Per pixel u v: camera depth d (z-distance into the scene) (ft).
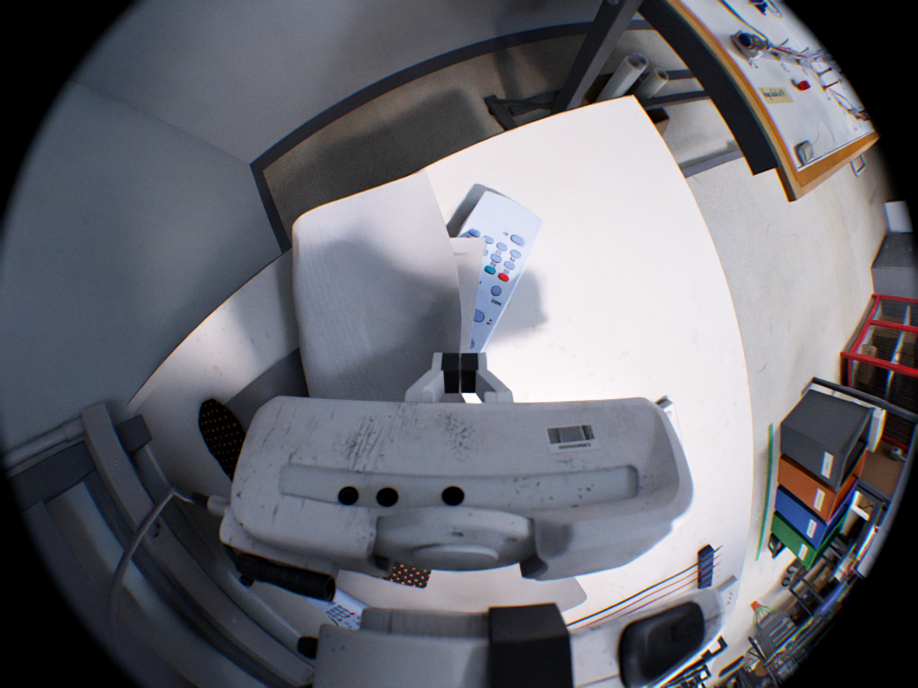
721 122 3.153
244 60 1.647
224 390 0.906
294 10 1.393
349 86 2.926
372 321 0.738
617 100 0.729
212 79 1.599
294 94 2.556
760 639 4.376
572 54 3.175
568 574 0.345
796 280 3.456
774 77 0.591
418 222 0.720
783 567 4.570
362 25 1.995
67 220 0.660
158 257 1.485
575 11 2.489
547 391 0.866
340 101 3.124
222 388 0.905
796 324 3.572
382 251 0.727
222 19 1.022
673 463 0.341
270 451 0.392
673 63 3.031
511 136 0.769
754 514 4.159
